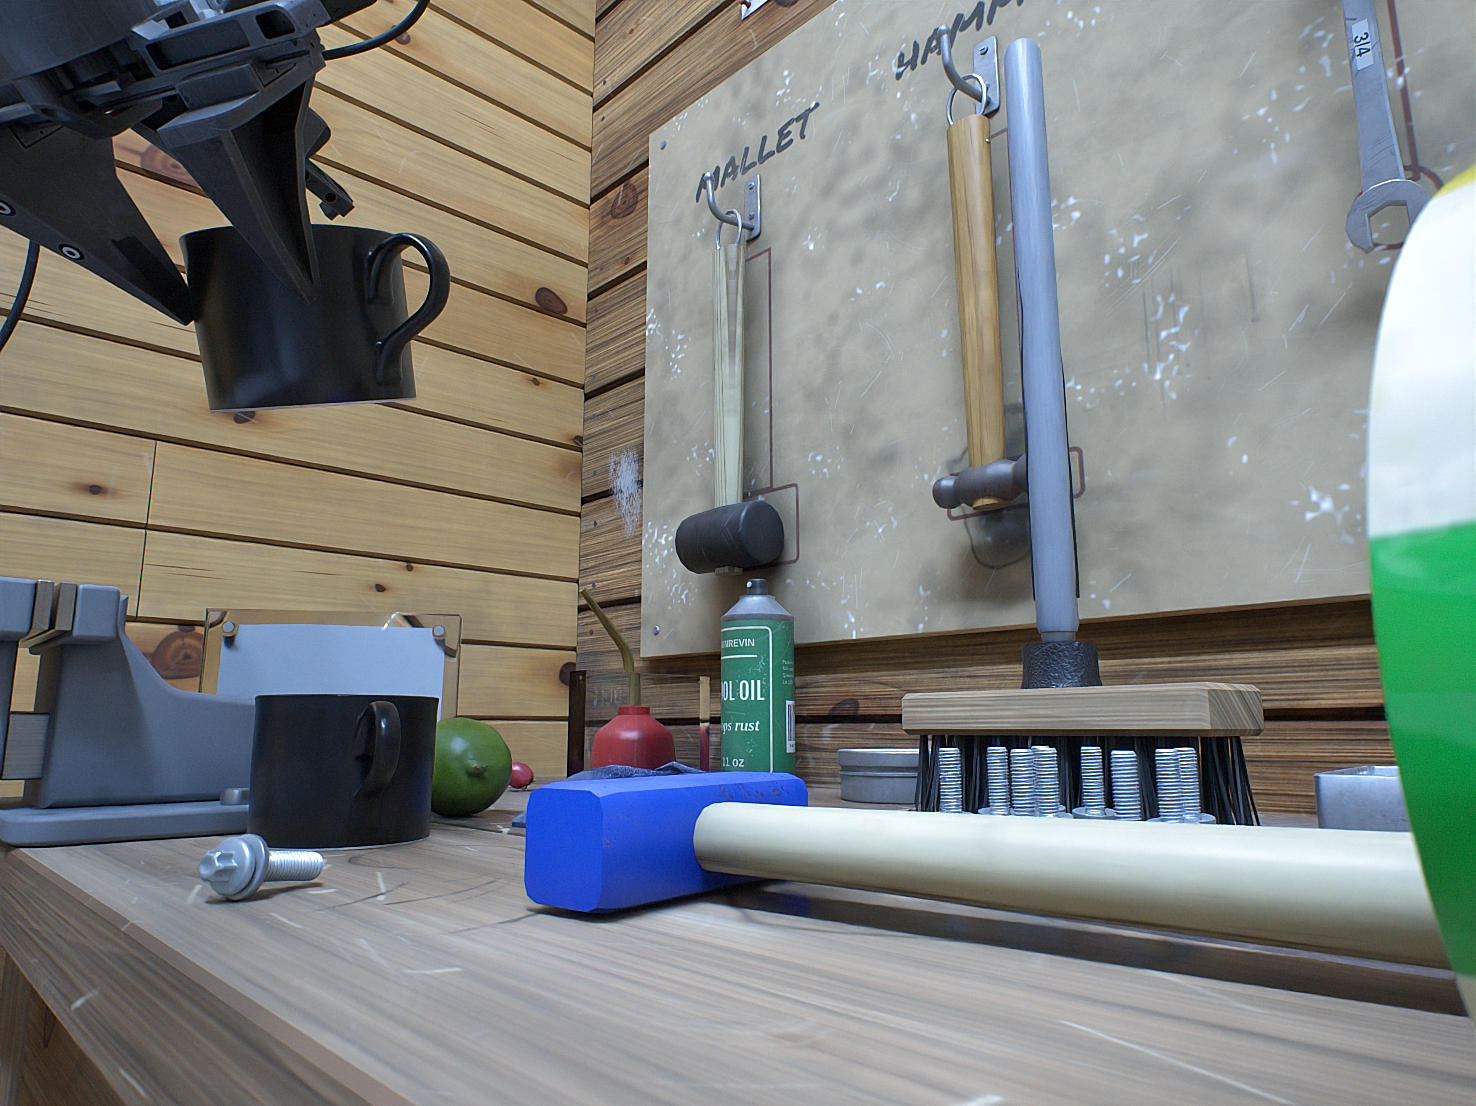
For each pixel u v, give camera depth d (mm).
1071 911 223
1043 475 558
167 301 372
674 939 246
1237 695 466
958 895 241
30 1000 607
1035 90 601
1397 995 193
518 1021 177
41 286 830
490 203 1169
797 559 893
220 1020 197
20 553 796
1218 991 196
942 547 776
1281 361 604
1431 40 564
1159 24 692
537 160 1228
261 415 947
